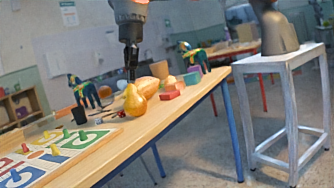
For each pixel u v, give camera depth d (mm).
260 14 1051
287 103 894
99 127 655
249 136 1227
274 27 1000
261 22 1057
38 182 332
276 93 2586
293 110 881
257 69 1012
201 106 3052
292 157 934
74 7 3104
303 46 1075
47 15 2699
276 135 1357
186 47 1120
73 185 328
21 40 2356
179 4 5994
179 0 6036
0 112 2014
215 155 1656
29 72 2435
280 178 1104
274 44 1014
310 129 1240
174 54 5368
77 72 3074
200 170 1512
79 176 357
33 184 327
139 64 4229
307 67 3300
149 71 3752
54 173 365
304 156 1007
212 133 2079
